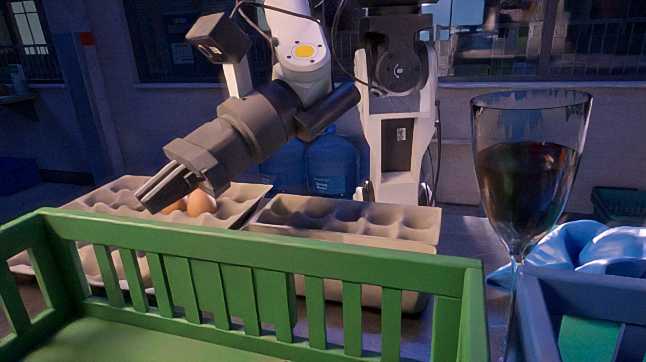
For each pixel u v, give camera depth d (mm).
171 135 2708
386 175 984
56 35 2510
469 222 594
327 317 417
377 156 918
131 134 2811
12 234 356
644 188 1951
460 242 542
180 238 336
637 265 360
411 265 277
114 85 2702
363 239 498
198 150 444
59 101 2905
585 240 452
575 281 246
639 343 249
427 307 424
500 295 436
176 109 2619
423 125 897
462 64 3660
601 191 1958
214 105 2521
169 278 361
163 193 447
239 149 466
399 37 835
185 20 4032
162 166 2830
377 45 887
